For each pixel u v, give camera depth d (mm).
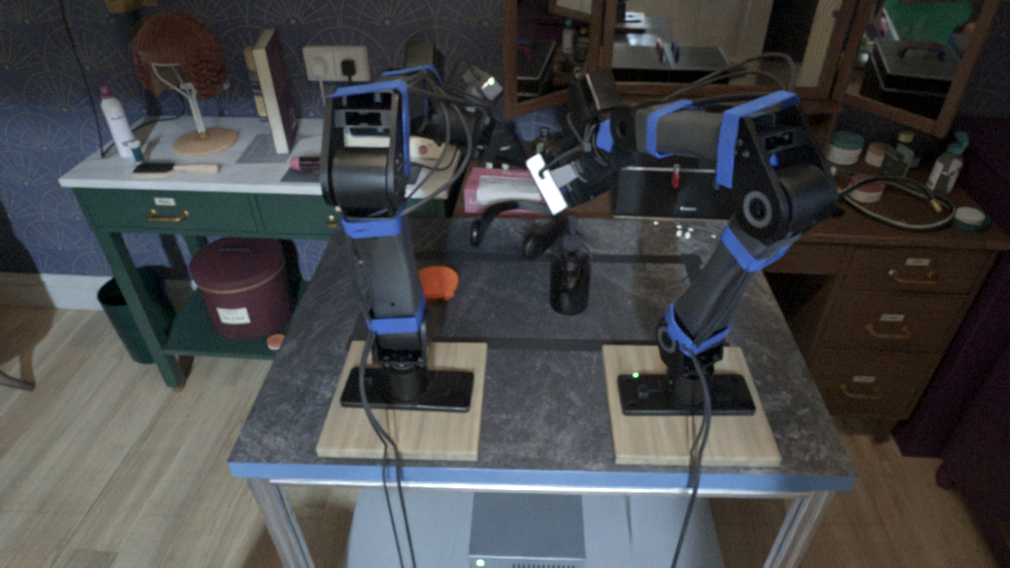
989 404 1566
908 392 1733
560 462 864
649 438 872
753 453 849
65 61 1867
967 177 1619
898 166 1605
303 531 1698
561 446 885
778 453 848
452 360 998
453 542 1421
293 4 1713
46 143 2044
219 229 1670
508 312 1118
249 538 1683
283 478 912
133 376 2168
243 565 1623
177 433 1969
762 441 865
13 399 2087
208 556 1643
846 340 1643
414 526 1454
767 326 1081
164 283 2148
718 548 1401
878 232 1451
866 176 1581
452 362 994
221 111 1922
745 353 1029
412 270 791
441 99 716
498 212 1367
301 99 1876
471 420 901
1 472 1855
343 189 661
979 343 1588
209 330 2048
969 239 1426
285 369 1012
